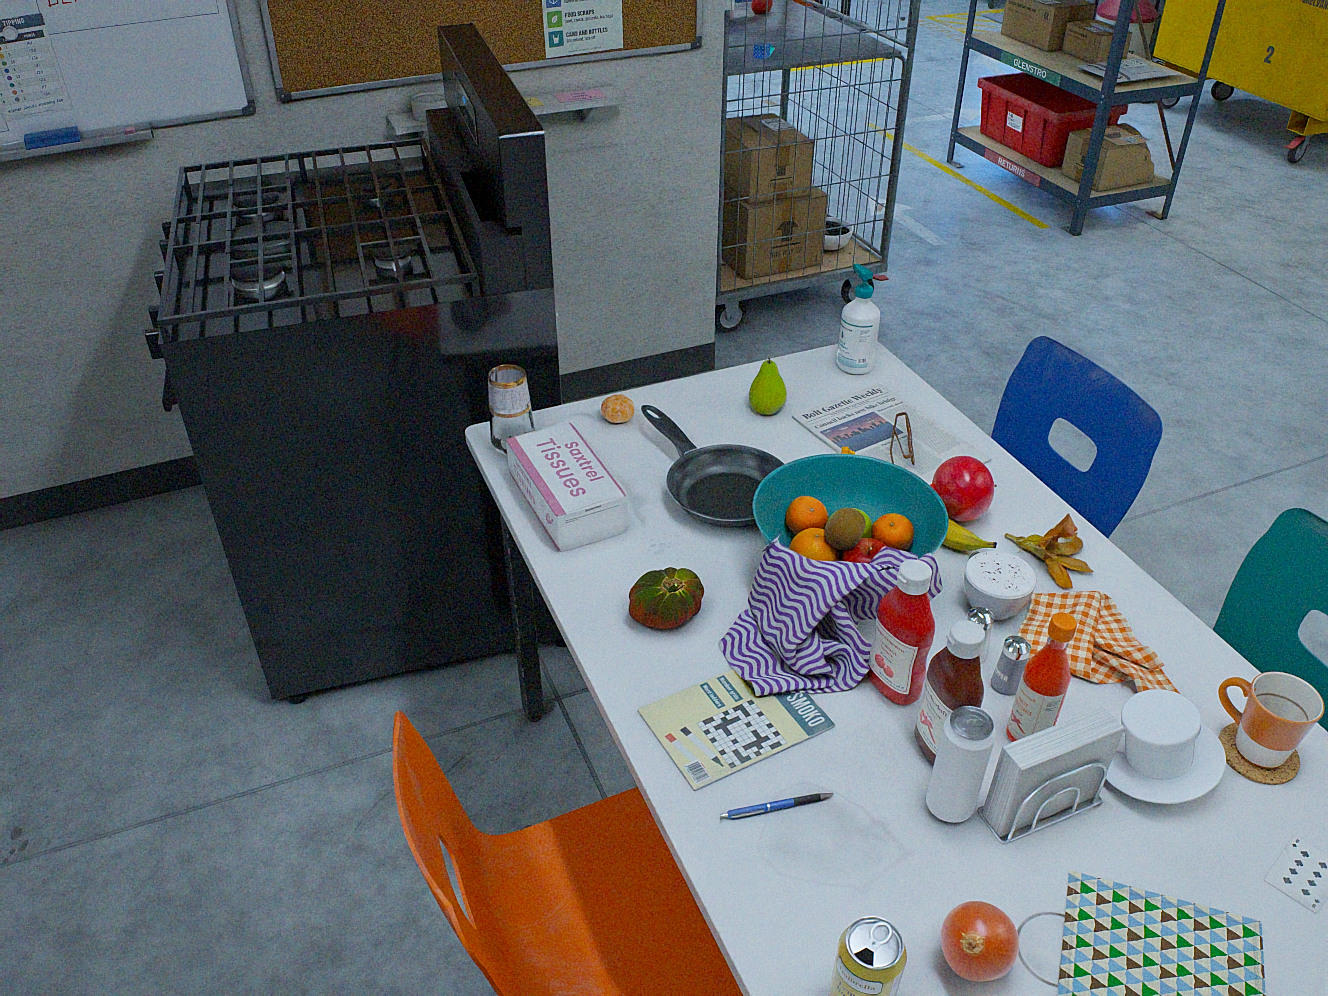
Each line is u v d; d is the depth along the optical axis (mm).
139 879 2030
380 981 1875
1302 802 1286
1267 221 4518
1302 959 1124
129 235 2579
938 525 1562
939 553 1661
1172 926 1157
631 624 1539
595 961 1452
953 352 3613
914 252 4233
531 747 2294
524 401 1798
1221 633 1791
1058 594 1564
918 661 1369
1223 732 1368
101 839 2100
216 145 2543
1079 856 1232
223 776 2228
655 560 1649
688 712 1403
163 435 2905
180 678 2446
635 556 1656
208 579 2714
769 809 1281
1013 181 4838
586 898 1530
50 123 2361
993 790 1238
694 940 1474
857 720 1398
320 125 2613
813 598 1442
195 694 2407
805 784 1317
